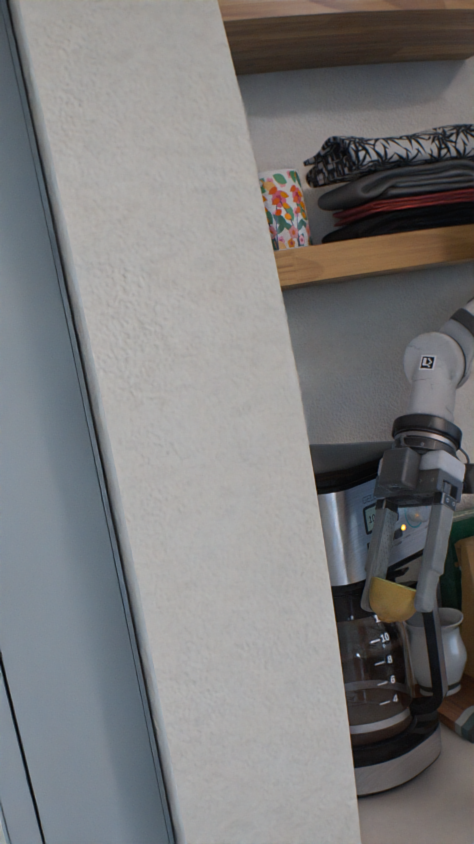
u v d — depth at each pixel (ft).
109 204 1.782
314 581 1.960
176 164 1.784
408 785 3.506
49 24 1.706
